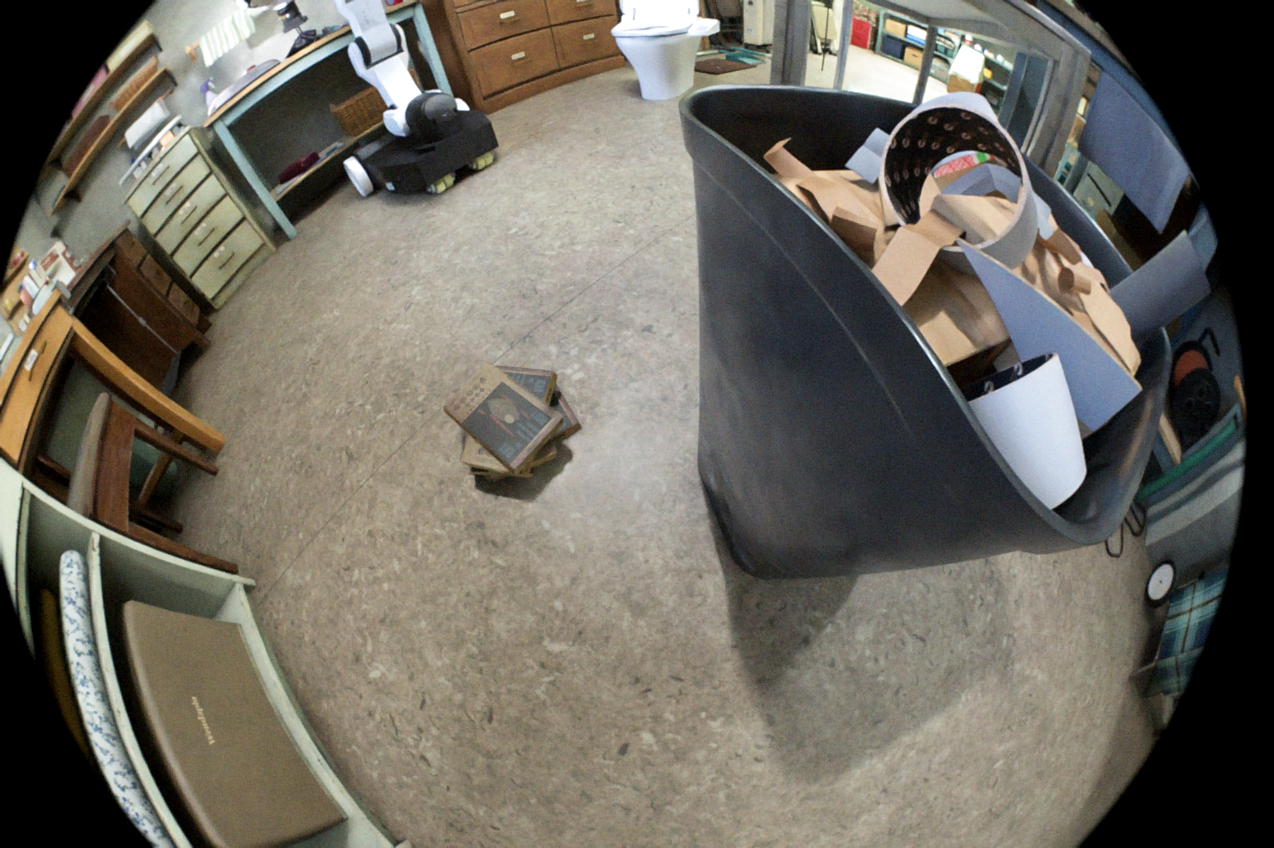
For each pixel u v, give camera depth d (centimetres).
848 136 20.4
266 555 58.6
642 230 85.3
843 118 19.0
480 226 95.2
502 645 49.4
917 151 12.8
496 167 113.3
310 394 76.3
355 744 41.1
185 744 13.7
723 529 50.3
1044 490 7.8
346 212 121.9
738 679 44.0
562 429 62.2
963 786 24.8
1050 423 7.7
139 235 66.1
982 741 28.3
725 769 37.8
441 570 55.3
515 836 34.0
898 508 11.3
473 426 57.0
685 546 53.5
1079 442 7.3
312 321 89.6
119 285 48.5
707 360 30.5
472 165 110.5
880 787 30.7
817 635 45.0
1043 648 32.0
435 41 118.0
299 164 109.2
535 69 144.2
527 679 46.9
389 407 70.7
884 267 12.9
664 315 72.4
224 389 85.7
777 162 18.3
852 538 15.8
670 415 62.9
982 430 6.4
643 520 55.9
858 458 13.0
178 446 56.9
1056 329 8.2
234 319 104.9
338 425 70.7
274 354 86.8
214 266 100.3
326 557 57.6
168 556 34.3
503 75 136.6
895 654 41.1
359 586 54.8
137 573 26.7
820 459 16.3
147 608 24.0
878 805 28.9
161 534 64.0
